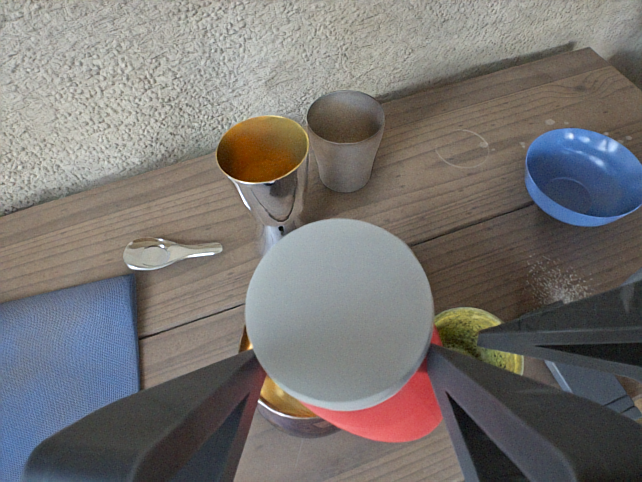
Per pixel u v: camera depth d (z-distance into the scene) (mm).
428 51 579
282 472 359
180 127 549
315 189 517
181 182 533
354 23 509
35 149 505
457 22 552
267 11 464
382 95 617
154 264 466
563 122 556
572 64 617
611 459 64
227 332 427
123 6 394
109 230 500
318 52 525
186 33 453
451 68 619
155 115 517
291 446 370
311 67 539
